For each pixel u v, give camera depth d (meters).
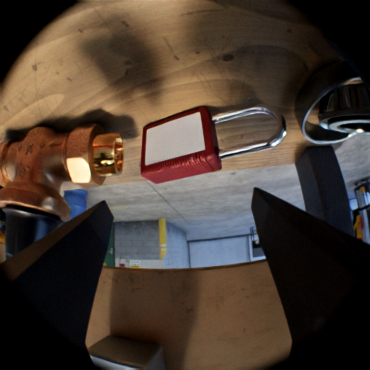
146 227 5.560
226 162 0.186
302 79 0.083
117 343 0.112
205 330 0.125
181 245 8.400
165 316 0.135
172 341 0.124
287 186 3.282
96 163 0.099
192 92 0.098
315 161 0.151
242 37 0.063
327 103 0.074
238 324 0.123
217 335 0.121
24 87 0.067
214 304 0.135
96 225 0.060
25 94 0.072
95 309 0.143
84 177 0.096
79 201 2.611
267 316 0.121
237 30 0.059
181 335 0.126
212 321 0.128
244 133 0.139
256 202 0.063
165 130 0.112
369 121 0.054
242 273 0.142
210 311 0.132
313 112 0.110
